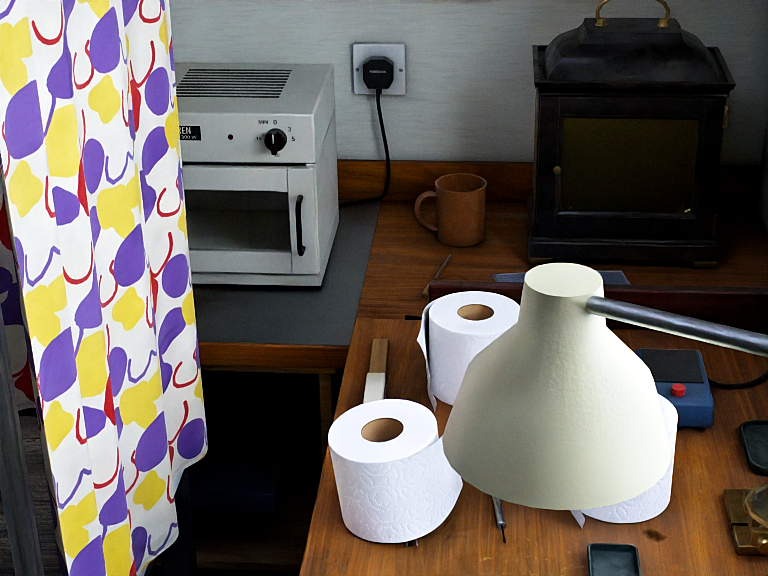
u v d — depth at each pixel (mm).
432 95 2247
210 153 1933
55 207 1237
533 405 825
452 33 2197
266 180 1929
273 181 1929
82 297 1299
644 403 840
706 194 2013
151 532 1570
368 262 2101
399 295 1998
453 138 2277
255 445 2184
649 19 2021
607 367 834
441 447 1360
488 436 840
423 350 1569
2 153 1087
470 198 2105
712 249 2042
